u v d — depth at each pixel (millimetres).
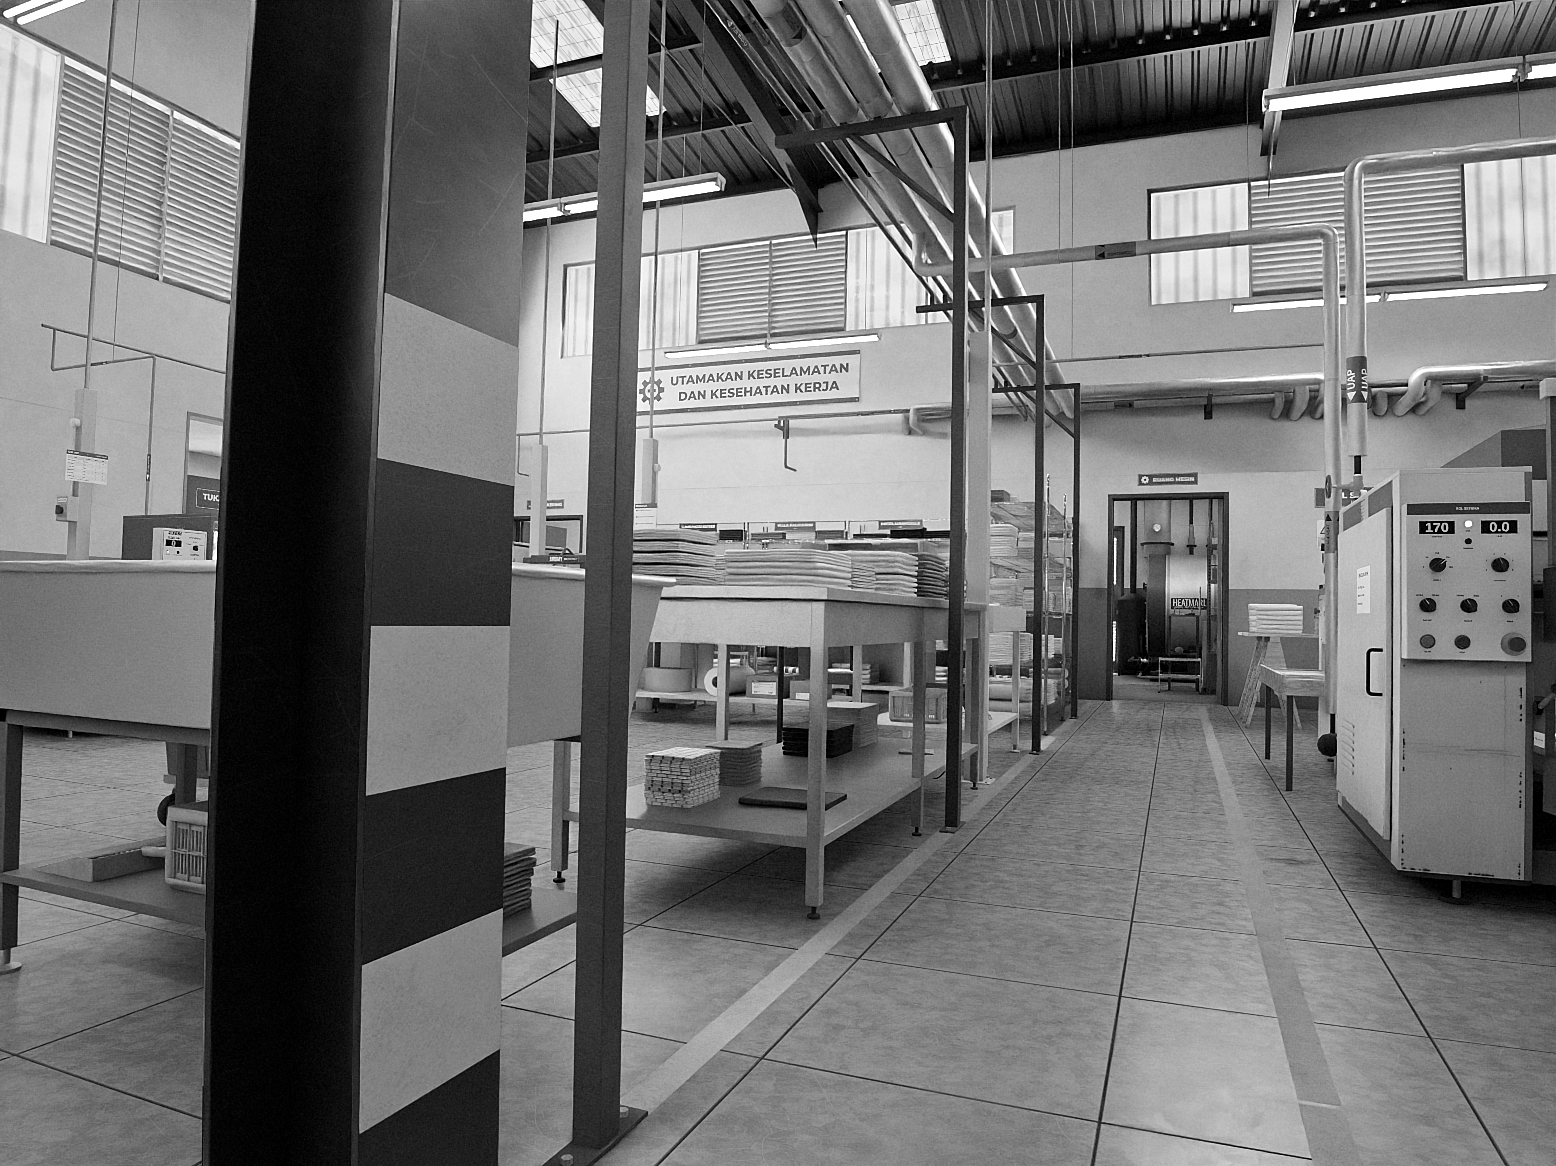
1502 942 2534
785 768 3932
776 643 2767
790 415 11667
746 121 10916
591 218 13132
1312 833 3897
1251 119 10170
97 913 2538
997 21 9285
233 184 9629
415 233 926
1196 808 4410
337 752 1014
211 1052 936
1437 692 2902
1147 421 10513
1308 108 9970
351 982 995
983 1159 1486
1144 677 14219
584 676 1516
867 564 3656
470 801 1005
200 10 9115
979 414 5086
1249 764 5843
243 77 9580
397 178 902
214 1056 939
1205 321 10335
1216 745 6751
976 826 3955
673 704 9067
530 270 13553
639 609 2038
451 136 969
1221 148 10337
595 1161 1454
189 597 1817
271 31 991
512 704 1694
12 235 7631
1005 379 8838
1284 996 2160
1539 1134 1547
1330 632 4588
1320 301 8665
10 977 2074
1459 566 2835
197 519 6588
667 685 7662
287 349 1019
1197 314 10367
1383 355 9701
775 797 3182
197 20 9090
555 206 7123
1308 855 3518
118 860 2108
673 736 6694
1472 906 2871
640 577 1994
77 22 8047
